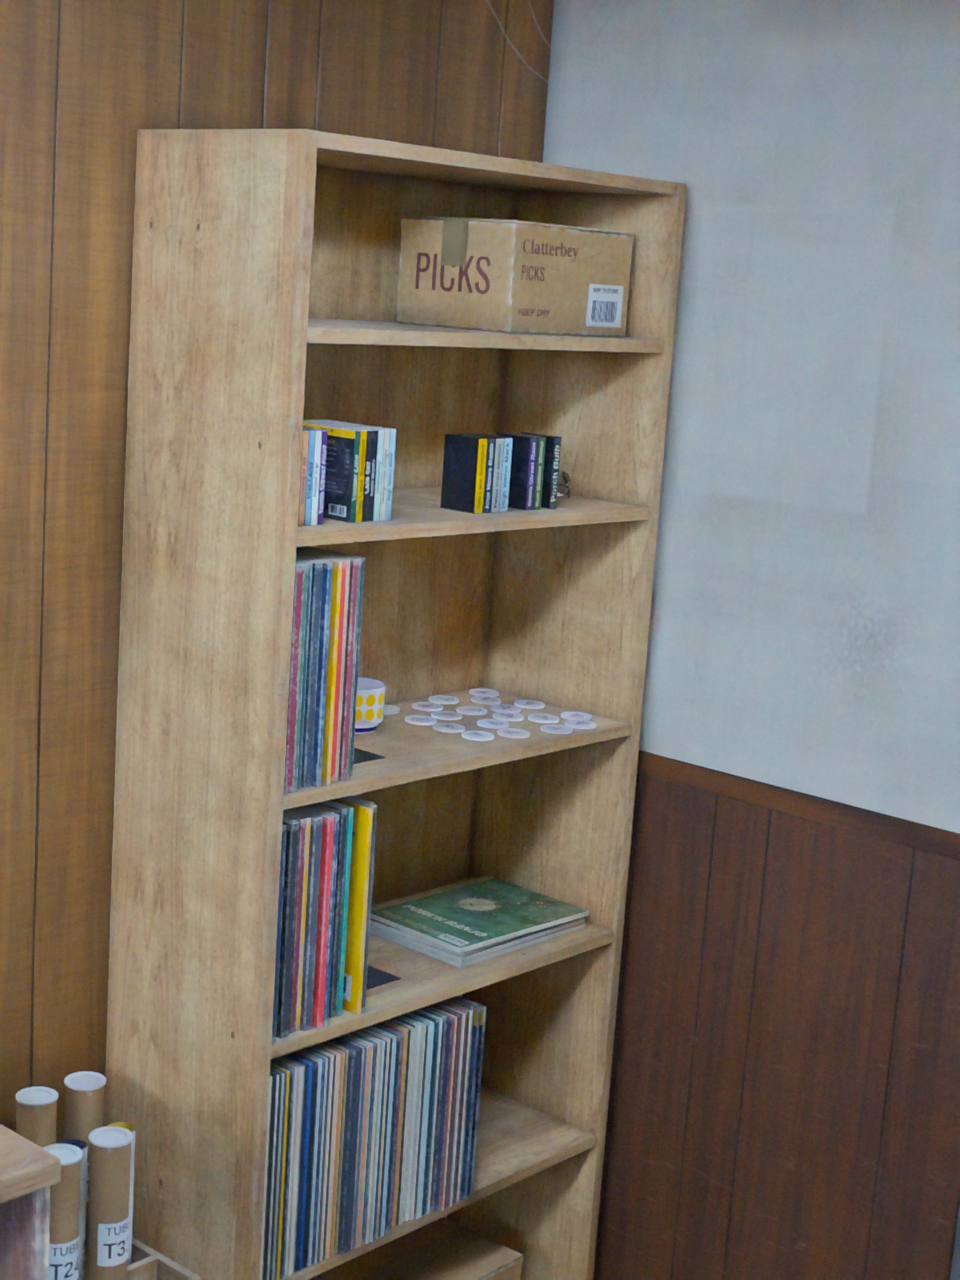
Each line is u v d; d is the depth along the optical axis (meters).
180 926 2.663
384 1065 2.765
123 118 2.549
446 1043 2.874
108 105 2.528
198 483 2.550
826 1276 3.028
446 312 2.835
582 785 3.174
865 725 2.888
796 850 2.991
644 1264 3.273
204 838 2.611
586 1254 3.265
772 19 2.879
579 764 3.174
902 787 2.857
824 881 2.962
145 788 2.686
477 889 3.221
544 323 2.831
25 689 2.592
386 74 2.893
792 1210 3.059
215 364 2.505
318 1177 2.713
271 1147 2.633
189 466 2.559
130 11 2.528
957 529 2.757
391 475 2.629
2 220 2.438
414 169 2.722
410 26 2.913
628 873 3.216
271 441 2.448
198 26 2.615
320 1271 2.752
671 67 3.008
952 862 2.813
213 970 2.625
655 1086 3.221
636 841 3.201
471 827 3.338
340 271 2.879
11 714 2.581
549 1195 3.308
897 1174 2.924
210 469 2.531
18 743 2.598
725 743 3.061
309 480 2.515
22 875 2.642
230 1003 2.608
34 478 2.543
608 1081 3.215
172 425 2.574
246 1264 2.639
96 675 2.678
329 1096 2.703
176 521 2.587
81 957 2.745
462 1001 2.929
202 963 2.639
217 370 2.504
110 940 2.774
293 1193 2.679
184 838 2.639
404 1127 2.839
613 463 3.069
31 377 2.512
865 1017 2.936
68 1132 2.692
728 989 3.102
